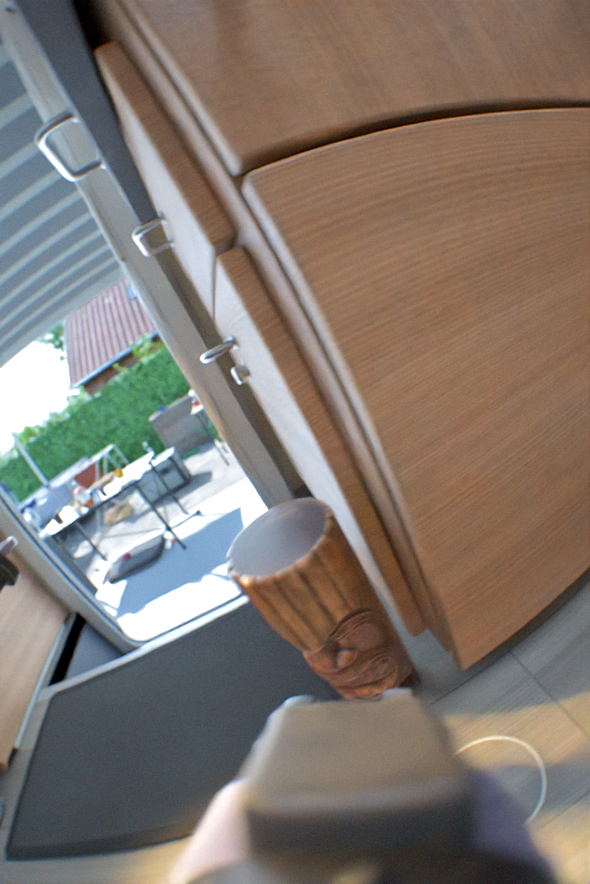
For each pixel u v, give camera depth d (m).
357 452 0.188
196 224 0.154
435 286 0.131
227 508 2.976
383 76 0.096
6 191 1.099
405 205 0.118
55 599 0.753
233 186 0.119
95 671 0.533
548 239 0.134
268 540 0.223
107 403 5.710
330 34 0.086
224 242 0.160
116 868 0.199
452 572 0.183
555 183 0.125
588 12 0.083
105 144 0.204
